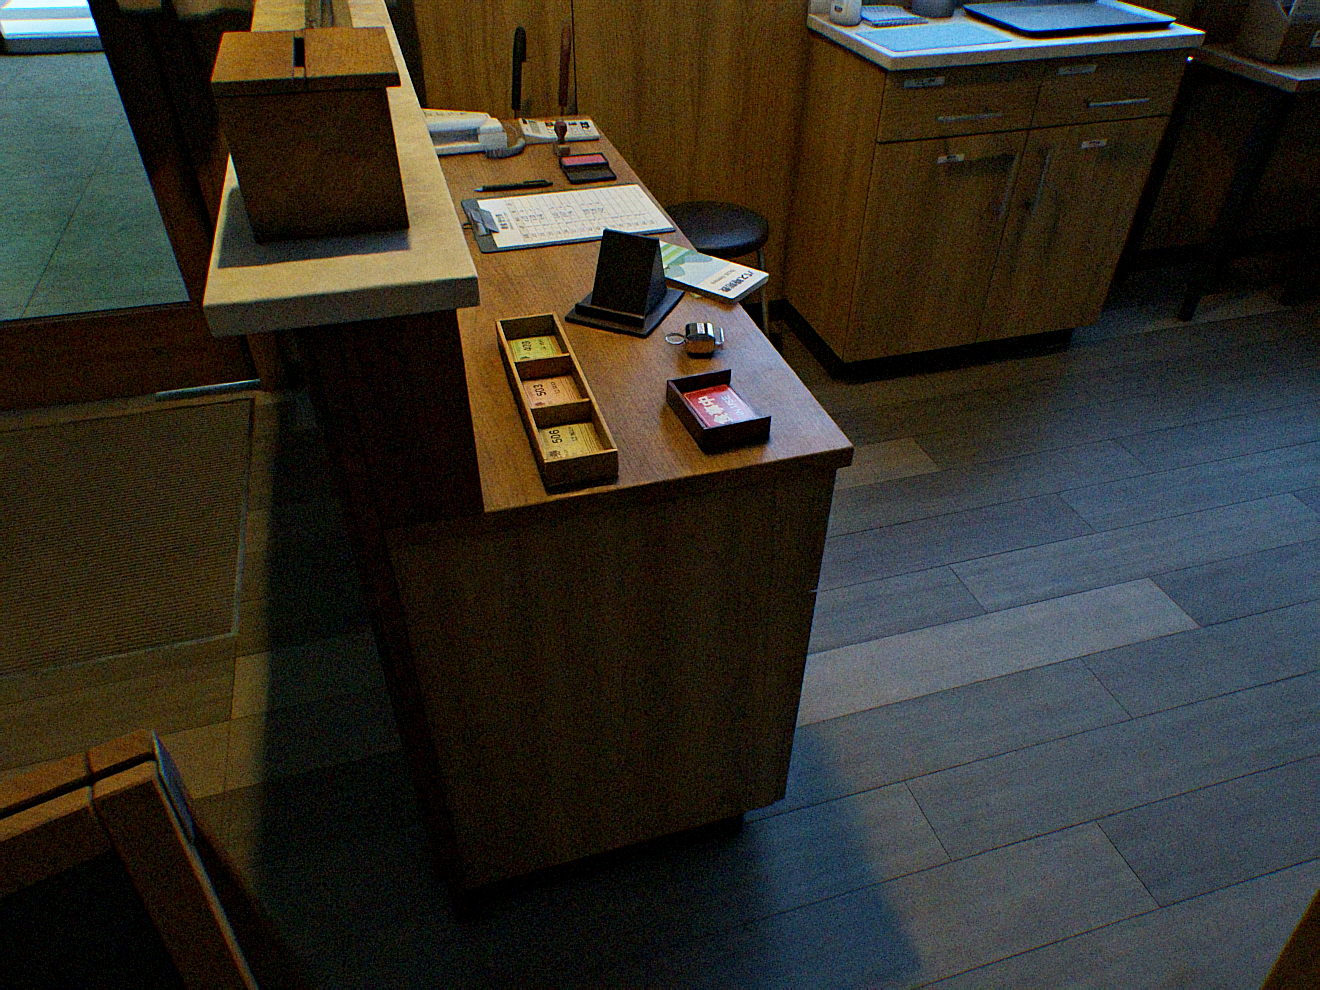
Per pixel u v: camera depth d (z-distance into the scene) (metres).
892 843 1.475
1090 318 2.655
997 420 2.442
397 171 0.796
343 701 1.683
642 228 1.488
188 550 1.999
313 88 0.740
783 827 1.494
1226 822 1.516
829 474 1.051
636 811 1.343
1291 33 2.472
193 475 2.208
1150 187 2.924
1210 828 1.507
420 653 1.027
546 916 1.375
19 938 0.568
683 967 1.319
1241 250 3.273
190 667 1.742
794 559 1.118
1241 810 1.534
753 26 2.318
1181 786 1.568
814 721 1.661
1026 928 1.372
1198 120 2.890
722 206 2.410
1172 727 1.664
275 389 2.505
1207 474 2.265
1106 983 1.313
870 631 1.836
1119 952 1.347
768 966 1.322
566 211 1.541
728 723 1.281
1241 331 2.845
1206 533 2.089
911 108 2.101
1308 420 2.459
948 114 2.137
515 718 1.141
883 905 1.395
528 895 1.399
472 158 1.749
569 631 1.077
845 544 2.042
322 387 0.815
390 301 0.748
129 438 2.324
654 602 1.090
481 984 1.298
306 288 0.731
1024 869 1.445
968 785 1.561
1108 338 2.802
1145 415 2.469
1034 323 2.603
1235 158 3.023
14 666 1.741
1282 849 1.481
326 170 0.779
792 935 1.357
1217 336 2.819
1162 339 2.801
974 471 2.262
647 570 1.054
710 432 0.995
